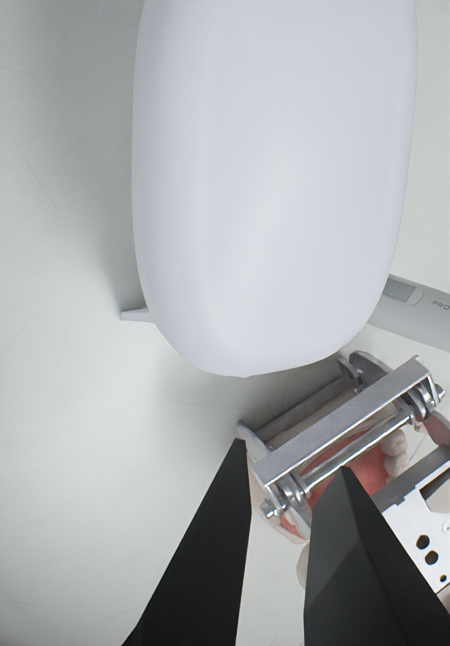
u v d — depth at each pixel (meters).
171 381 0.267
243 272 0.191
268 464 0.238
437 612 0.089
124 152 0.233
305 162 0.188
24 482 0.250
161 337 0.260
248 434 0.259
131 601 0.289
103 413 0.257
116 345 0.252
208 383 0.275
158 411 0.268
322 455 0.289
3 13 0.203
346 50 0.185
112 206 0.237
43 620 0.271
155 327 0.257
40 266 0.231
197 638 0.072
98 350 0.249
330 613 0.099
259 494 0.275
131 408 0.262
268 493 0.236
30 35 0.209
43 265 0.231
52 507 0.258
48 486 0.255
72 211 0.231
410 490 0.242
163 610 0.074
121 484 0.270
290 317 0.203
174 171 0.177
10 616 0.263
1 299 0.228
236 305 0.194
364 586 0.093
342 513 0.104
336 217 0.198
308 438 0.243
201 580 0.079
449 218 0.309
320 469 0.247
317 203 0.194
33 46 0.210
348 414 0.247
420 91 0.282
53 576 0.267
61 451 0.254
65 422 0.251
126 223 0.241
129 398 0.261
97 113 0.225
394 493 0.245
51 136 0.221
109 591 0.282
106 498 0.268
